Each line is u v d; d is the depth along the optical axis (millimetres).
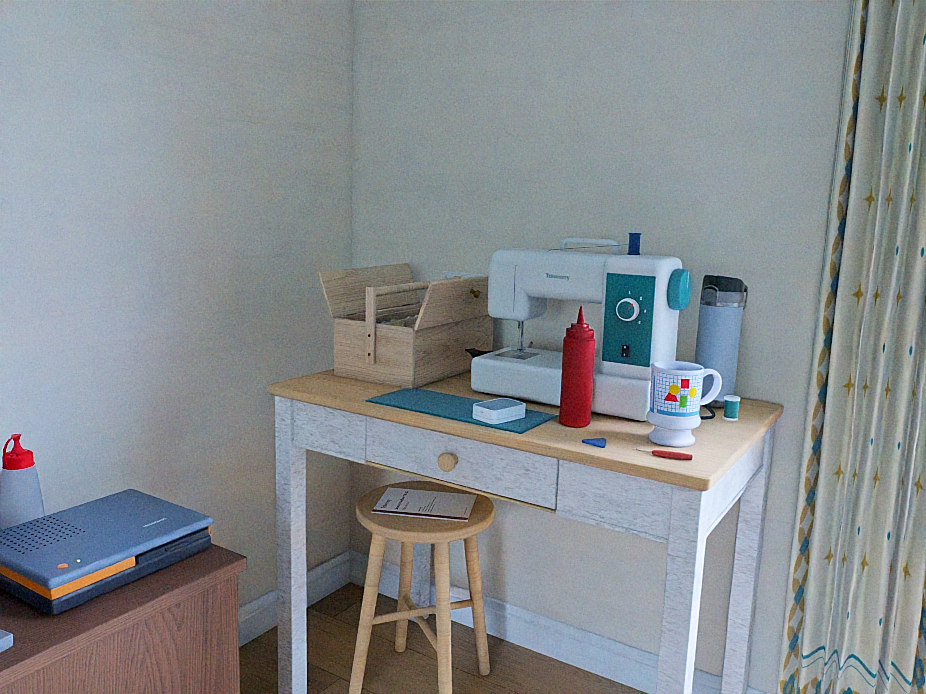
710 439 1309
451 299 1608
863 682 1525
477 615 1834
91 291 1521
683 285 1369
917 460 1451
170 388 1704
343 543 2280
